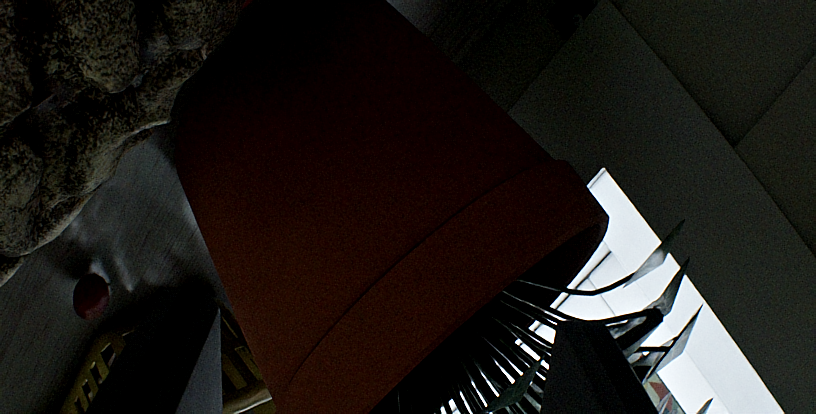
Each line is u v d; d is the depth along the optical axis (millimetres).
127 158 375
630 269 524
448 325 294
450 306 296
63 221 207
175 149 395
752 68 468
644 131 505
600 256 570
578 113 529
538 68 548
